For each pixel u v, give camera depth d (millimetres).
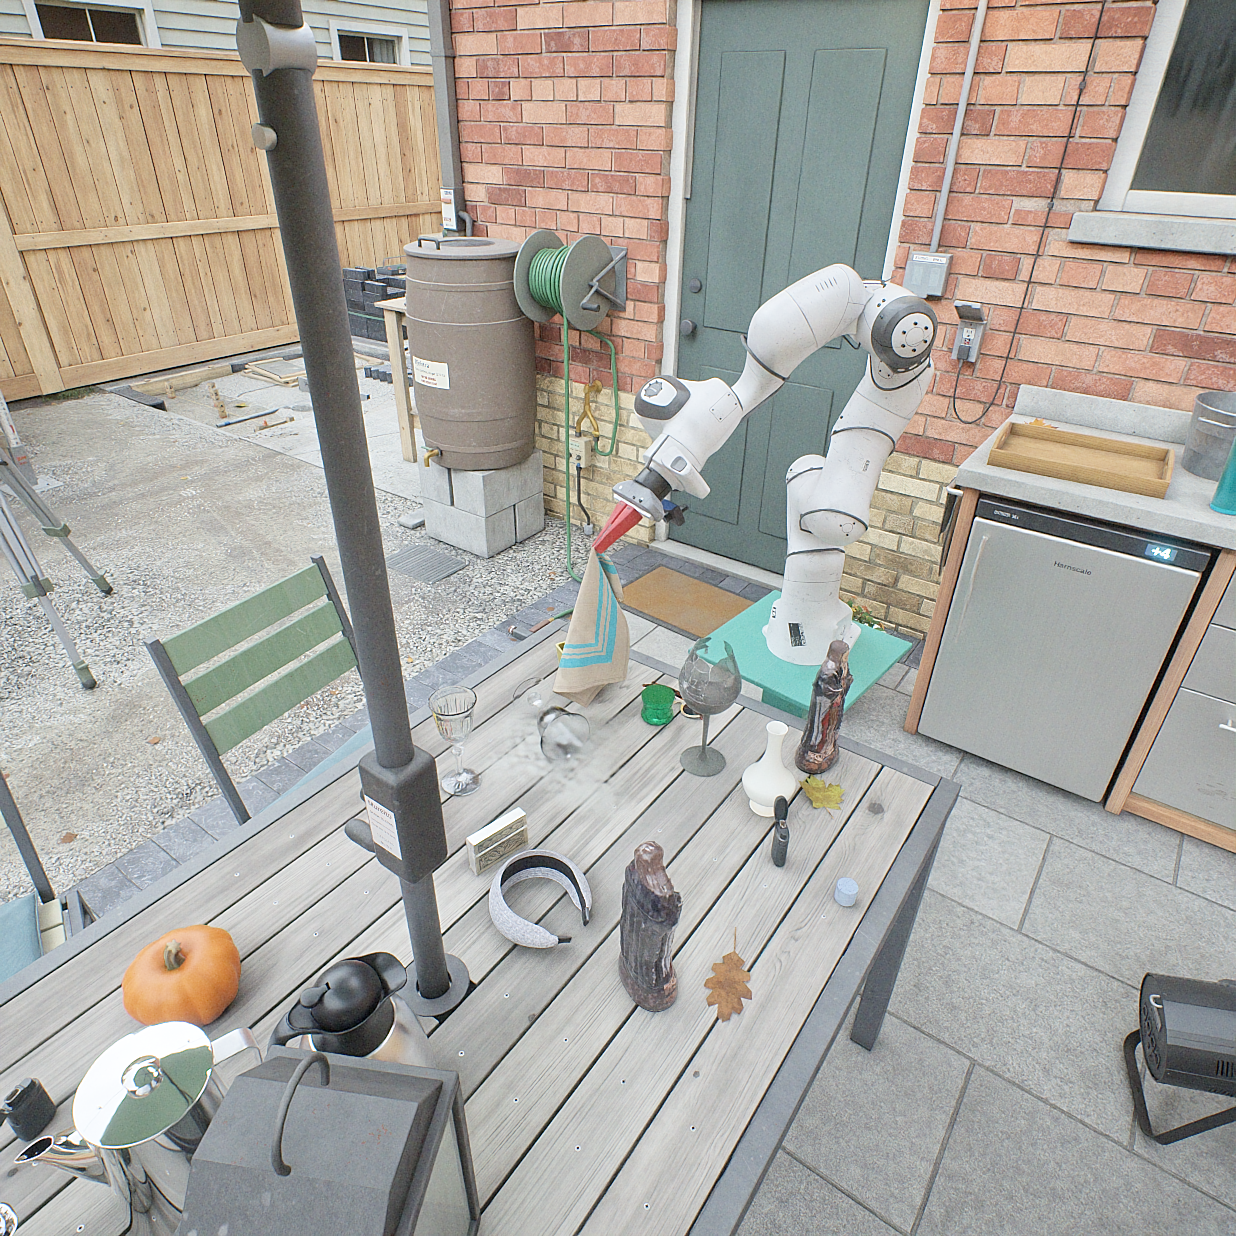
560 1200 849
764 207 2896
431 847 899
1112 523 2050
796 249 2892
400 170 7159
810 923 1148
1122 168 2262
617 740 1478
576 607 1353
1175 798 2245
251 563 3580
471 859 1203
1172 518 1942
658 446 1293
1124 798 2332
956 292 2580
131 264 5668
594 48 2930
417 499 4211
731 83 2785
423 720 1517
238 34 523
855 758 1447
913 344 1270
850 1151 1580
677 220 3083
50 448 4740
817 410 3100
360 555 709
